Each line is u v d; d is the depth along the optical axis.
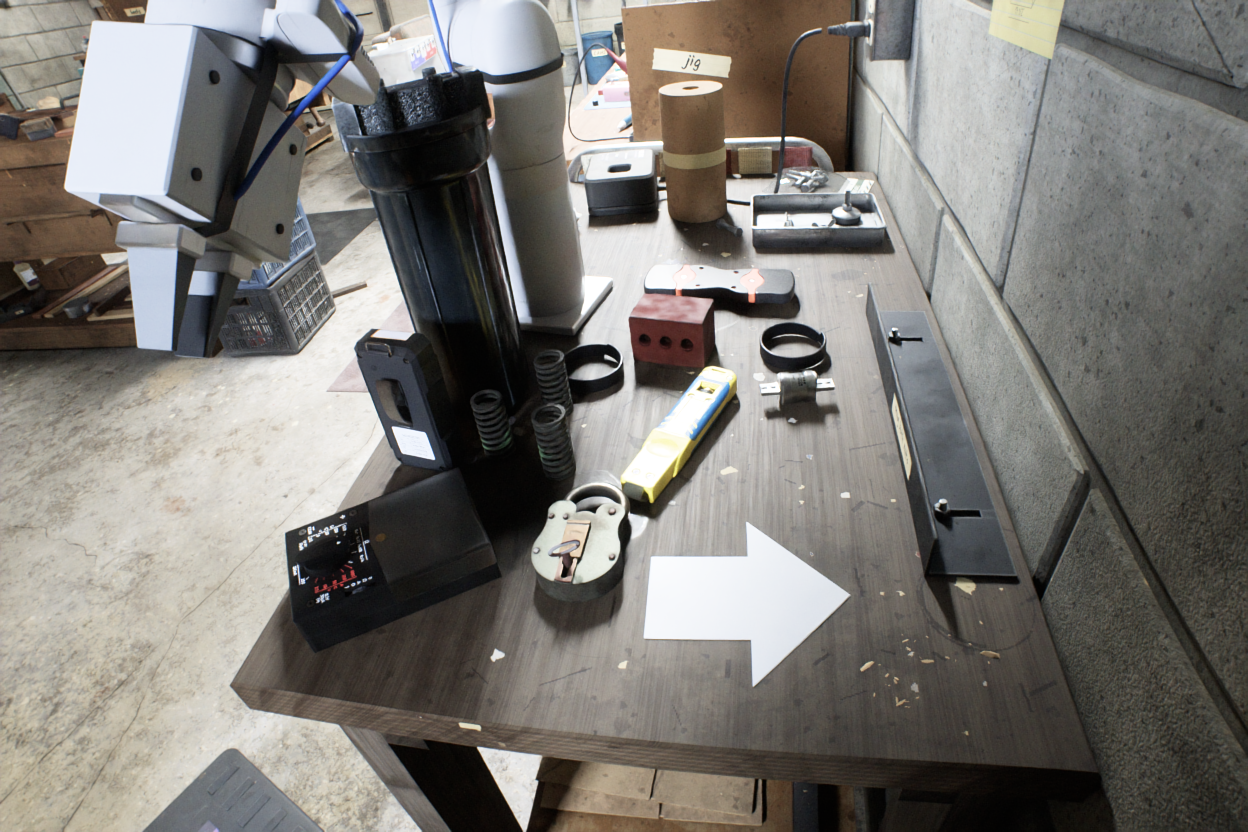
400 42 3.058
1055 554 0.425
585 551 0.481
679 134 0.895
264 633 0.477
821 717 0.386
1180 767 0.282
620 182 0.984
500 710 0.413
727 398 0.619
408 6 5.601
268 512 1.780
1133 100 0.320
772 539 0.498
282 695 0.438
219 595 1.561
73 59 5.872
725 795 0.861
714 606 0.456
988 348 0.552
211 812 1.038
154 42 0.274
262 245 0.354
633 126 1.332
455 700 0.421
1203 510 0.271
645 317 0.668
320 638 0.450
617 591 0.477
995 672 0.391
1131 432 0.328
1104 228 0.353
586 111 1.737
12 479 2.044
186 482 1.924
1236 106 0.259
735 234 0.910
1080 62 0.373
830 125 1.263
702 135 0.890
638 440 0.604
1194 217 0.276
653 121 1.320
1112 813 0.333
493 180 0.687
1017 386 0.487
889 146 0.958
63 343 2.637
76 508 1.886
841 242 0.858
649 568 0.490
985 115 0.541
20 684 1.411
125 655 1.444
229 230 0.322
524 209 0.697
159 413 2.250
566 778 0.903
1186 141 0.281
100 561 1.696
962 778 0.359
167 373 2.473
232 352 2.483
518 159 0.665
